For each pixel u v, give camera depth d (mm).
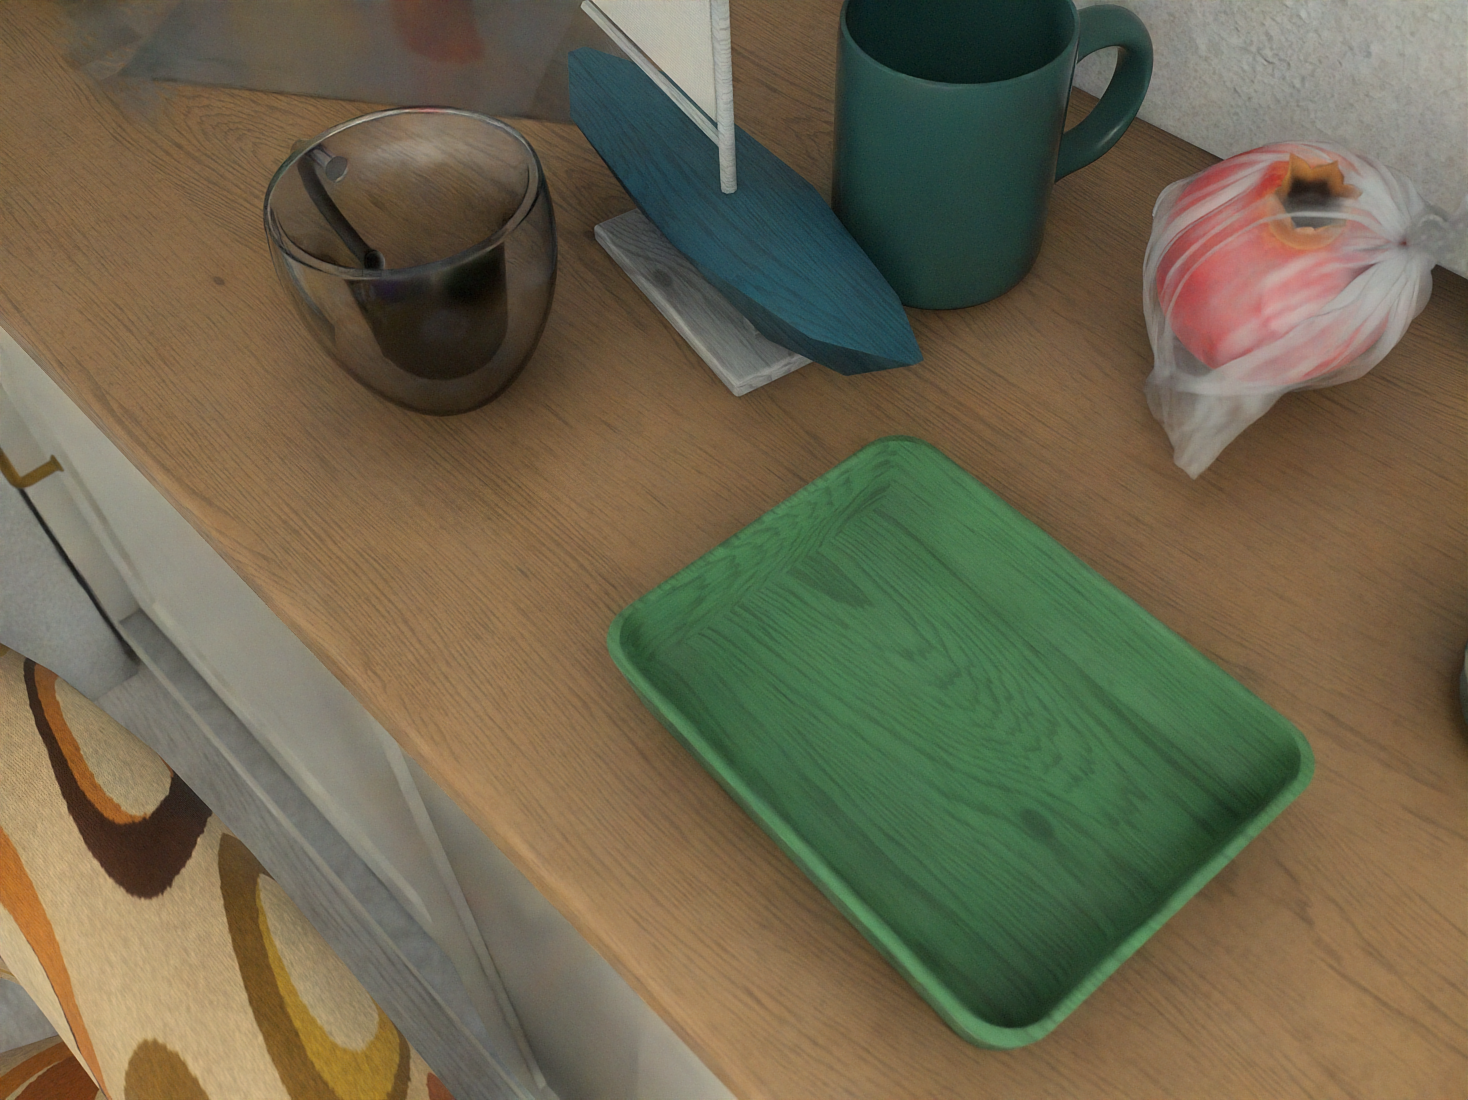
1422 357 518
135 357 542
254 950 449
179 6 698
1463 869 394
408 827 690
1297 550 465
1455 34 497
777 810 406
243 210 596
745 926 391
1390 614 448
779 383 521
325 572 473
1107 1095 359
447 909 763
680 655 440
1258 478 485
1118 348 526
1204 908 389
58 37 684
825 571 461
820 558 462
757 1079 365
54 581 1244
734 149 499
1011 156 485
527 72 652
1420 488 479
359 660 451
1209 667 403
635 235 564
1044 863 395
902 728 423
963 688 431
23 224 595
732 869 401
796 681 435
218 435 515
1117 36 513
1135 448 495
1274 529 470
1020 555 443
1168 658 412
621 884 400
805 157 605
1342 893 390
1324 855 398
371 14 687
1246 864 397
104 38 681
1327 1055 363
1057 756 416
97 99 650
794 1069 366
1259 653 440
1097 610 427
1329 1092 358
